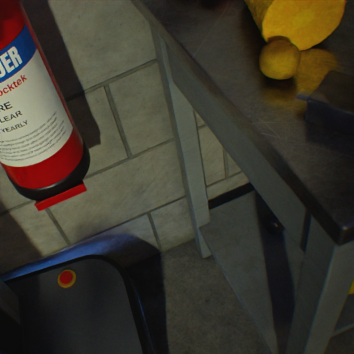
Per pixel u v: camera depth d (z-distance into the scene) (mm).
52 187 726
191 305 1174
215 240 1070
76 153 725
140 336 926
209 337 1106
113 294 1007
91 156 948
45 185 724
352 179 348
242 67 471
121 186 1044
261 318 920
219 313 1137
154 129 942
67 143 697
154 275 1265
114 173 1006
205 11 558
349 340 996
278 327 897
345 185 347
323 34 445
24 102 602
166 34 569
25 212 1018
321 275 452
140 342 918
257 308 936
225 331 1103
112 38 763
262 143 411
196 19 553
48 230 1086
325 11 425
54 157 688
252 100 437
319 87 382
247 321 1101
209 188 1144
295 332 630
